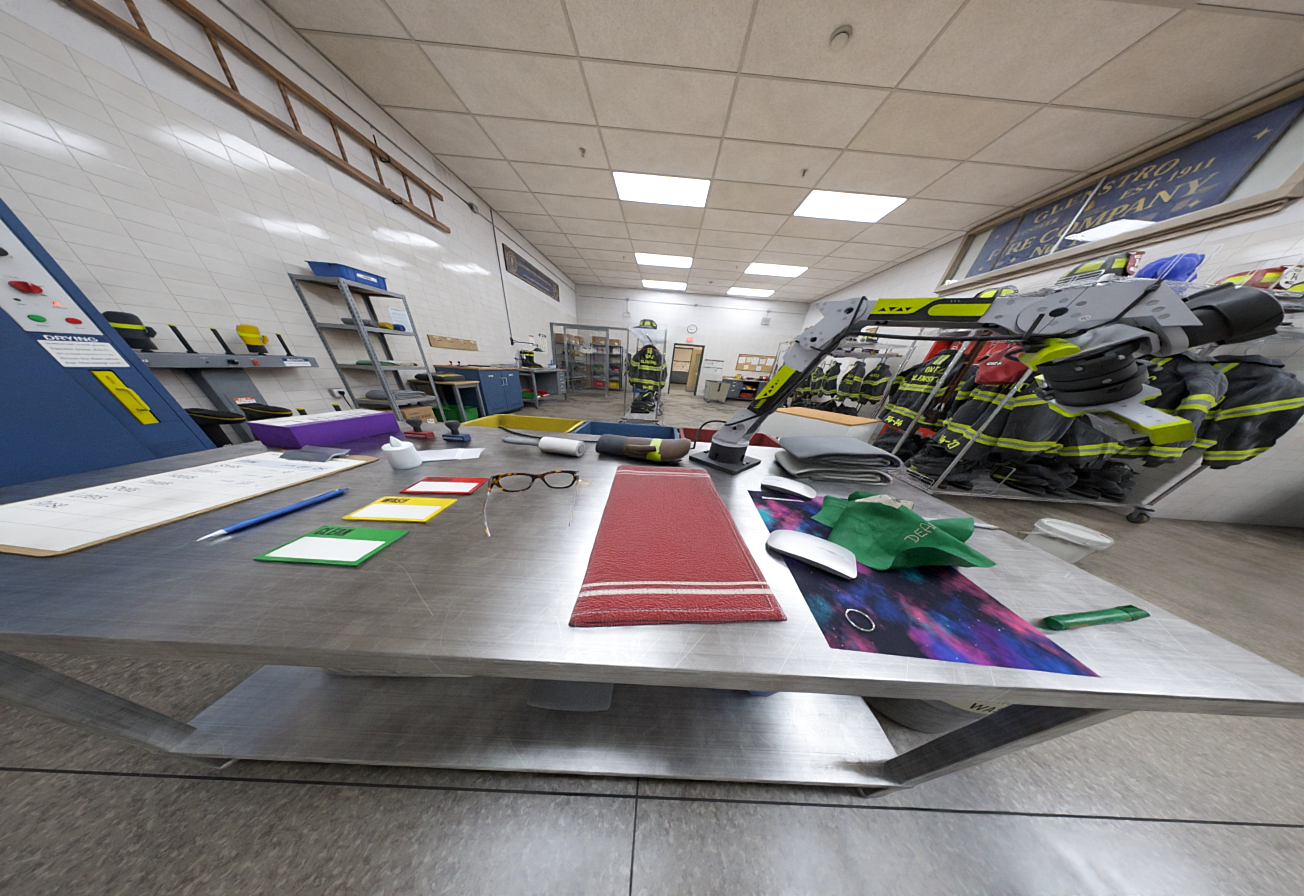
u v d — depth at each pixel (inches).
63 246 50.47
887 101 82.29
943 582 12.85
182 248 62.54
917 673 8.72
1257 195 72.33
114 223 54.74
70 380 36.52
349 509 14.98
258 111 69.21
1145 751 29.14
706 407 267.01
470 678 25.82
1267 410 61.44
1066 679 8.90
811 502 20.04
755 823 22.53
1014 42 66.16
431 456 22.75
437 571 11.27
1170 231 85.57
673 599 10.40
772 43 70.08
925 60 71.21
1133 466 88.69
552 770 20.50
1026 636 10.33
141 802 21.28
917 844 22.11
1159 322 9.86
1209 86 72.09
